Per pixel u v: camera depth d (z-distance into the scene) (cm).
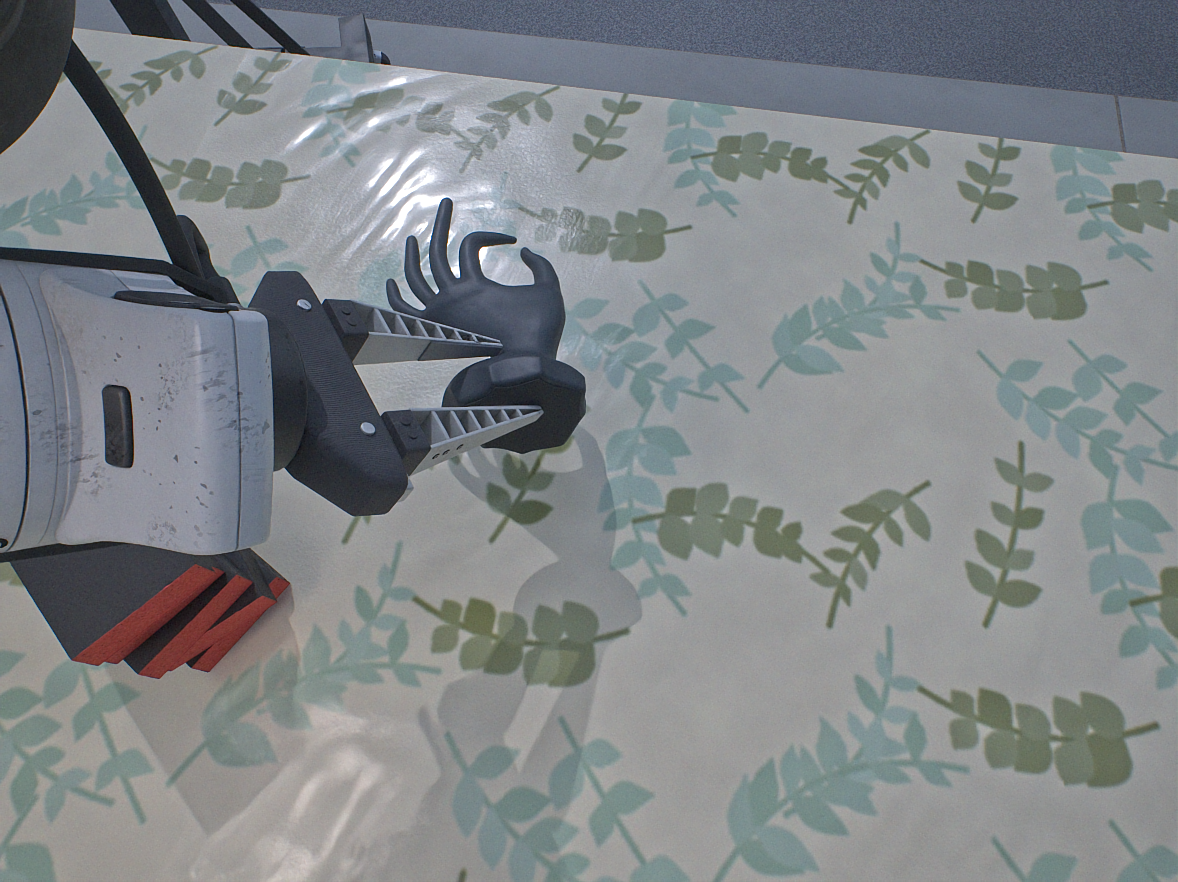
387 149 60.4
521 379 36.3
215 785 42.0
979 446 49.4
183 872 40.3
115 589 35.7
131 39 65.8
